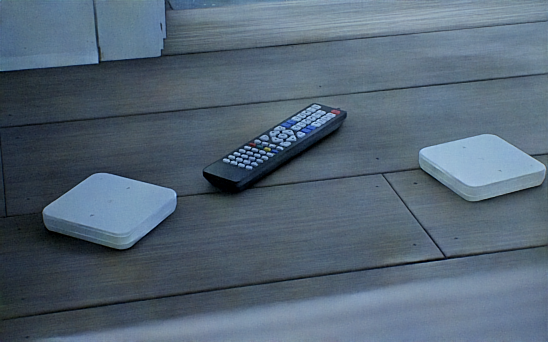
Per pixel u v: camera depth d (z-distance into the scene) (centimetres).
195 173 118.7
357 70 145.7
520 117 132.1
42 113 132.8
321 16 163.8
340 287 98.4
